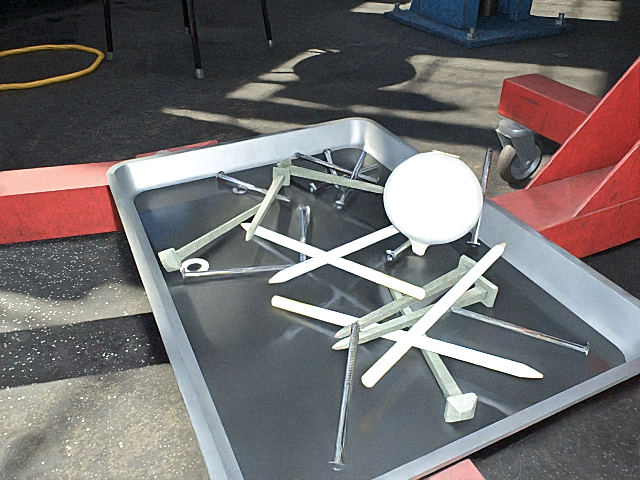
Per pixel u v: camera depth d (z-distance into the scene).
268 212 0.547
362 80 1.445
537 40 1.758
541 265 0.451
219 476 0.279
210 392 0.361
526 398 0.355
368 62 1.576
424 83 1.422
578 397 0.319
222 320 0.418
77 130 1.185
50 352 0.645
